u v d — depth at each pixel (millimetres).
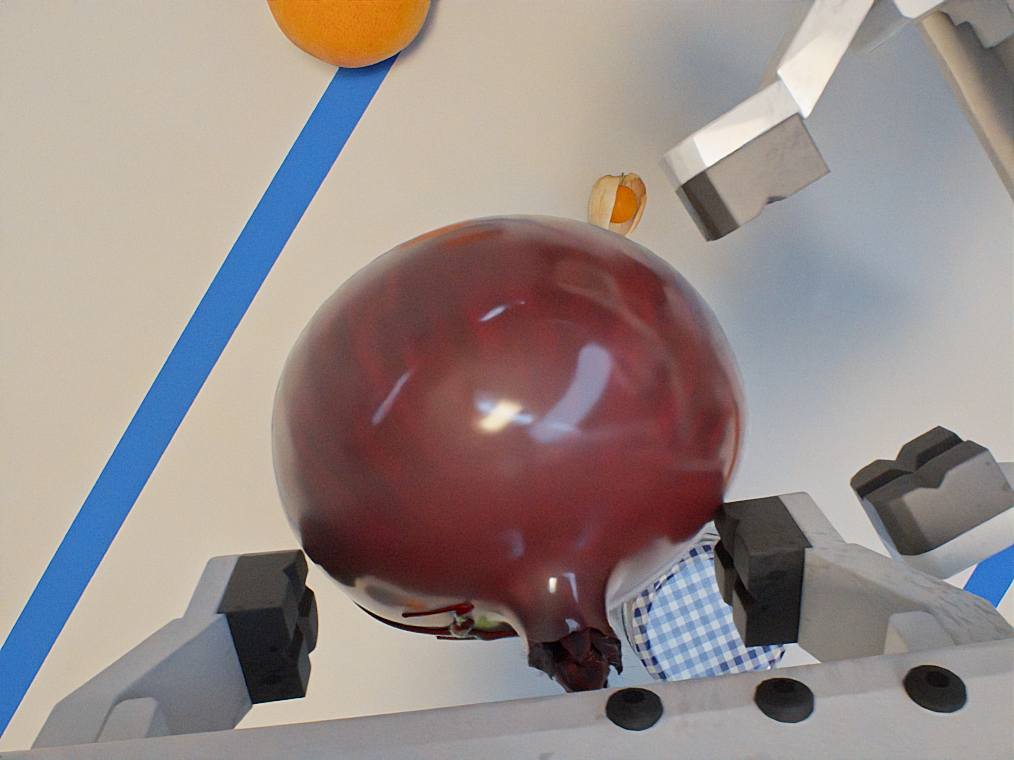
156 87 406
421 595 120
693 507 124
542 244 116
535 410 106
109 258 407
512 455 107
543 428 107
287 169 410
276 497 414
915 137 424
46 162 405
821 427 426
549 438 107
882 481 128
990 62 127
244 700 123
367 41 360
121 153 406
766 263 422
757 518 127
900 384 427
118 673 107
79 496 410
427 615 124
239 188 409
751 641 126
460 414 106
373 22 352
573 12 414
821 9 109
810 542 121
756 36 419
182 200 408
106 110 405
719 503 132
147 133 406
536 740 81
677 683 87
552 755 79
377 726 85
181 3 406
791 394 424
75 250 406
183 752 84
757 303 422
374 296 116
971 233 427
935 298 427
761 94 112
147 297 409
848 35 109
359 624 418
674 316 117
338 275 413
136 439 410
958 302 427
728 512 130
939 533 119
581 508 112
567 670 114
